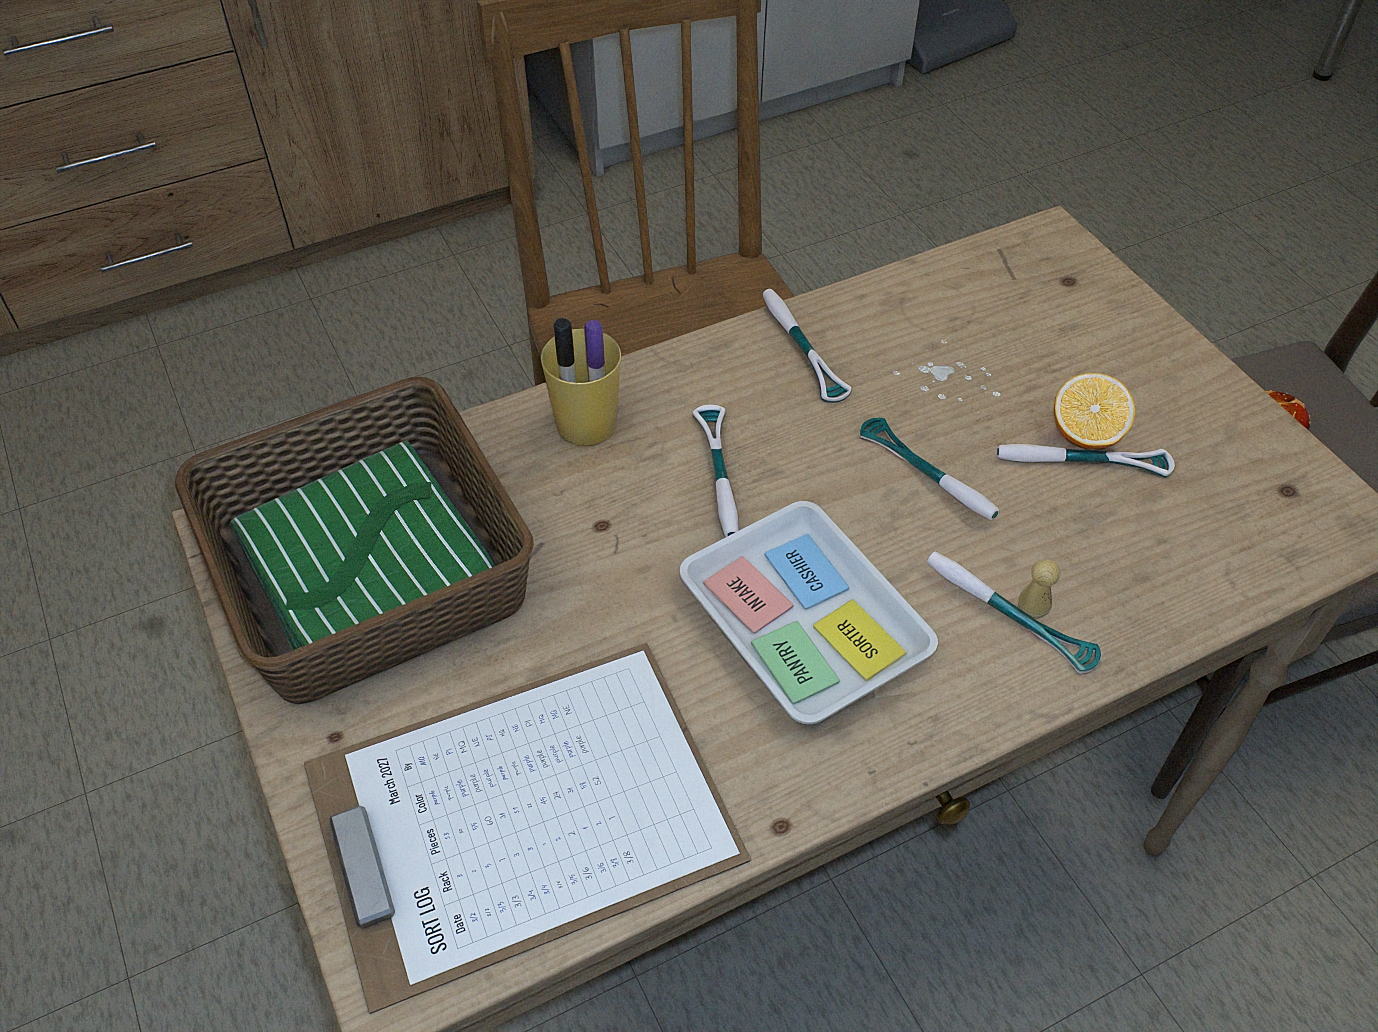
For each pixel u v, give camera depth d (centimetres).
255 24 218.3
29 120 216.2
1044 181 284.2
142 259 239.0
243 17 220.5
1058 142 293.4
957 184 283.5
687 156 183.9
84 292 243.2
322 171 248.3
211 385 243.7
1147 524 128.0
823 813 108.2
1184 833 186.6
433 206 265.9
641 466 132.6
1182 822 187.7
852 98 304.3
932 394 139.3
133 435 235.5
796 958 175.0
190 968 173.9
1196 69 312.5
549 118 298.8
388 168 254.6
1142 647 118.8
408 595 117.2
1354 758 194.4
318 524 123.0
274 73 230.0
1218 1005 171.1
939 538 126.8
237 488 124.8
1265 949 175.9
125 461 231.5
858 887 181.4
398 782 109.4
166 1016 169.9
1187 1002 171.4
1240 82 309.0
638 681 115.8
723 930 177.4
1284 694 179.8
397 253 268.2
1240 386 140.2
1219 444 134.8
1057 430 136.0
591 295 192.7
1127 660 117.9
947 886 181.5
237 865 183.2
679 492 130.4
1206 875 182.6
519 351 249.7
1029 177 285.1
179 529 127.3
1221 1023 169.7
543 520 128.1
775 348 143.8
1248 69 312.5
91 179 228.3
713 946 176.0
